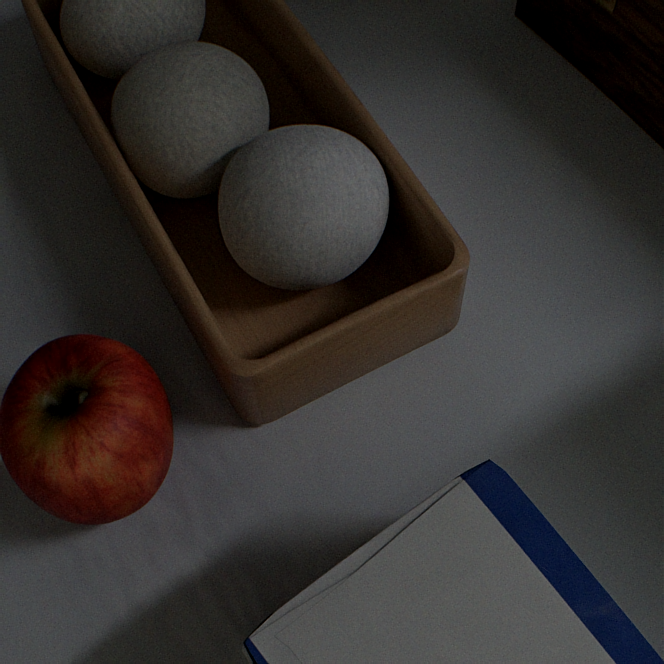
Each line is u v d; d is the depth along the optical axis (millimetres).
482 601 306
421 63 439
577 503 394
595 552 390
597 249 421
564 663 303
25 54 428
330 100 387
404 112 431
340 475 389
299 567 380
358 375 391
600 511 394
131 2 364
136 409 332
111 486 334
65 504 334
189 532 380
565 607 307
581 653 304
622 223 425
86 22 368
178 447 387
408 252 403
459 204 421
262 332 394
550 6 424
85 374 329
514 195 424
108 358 333
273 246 352
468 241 417
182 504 382
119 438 327
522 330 409
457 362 404
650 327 414
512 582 307
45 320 395
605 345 411
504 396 402
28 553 373
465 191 423
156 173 369
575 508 394
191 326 377
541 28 441
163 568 376
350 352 368
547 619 306
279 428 392
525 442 398
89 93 417
